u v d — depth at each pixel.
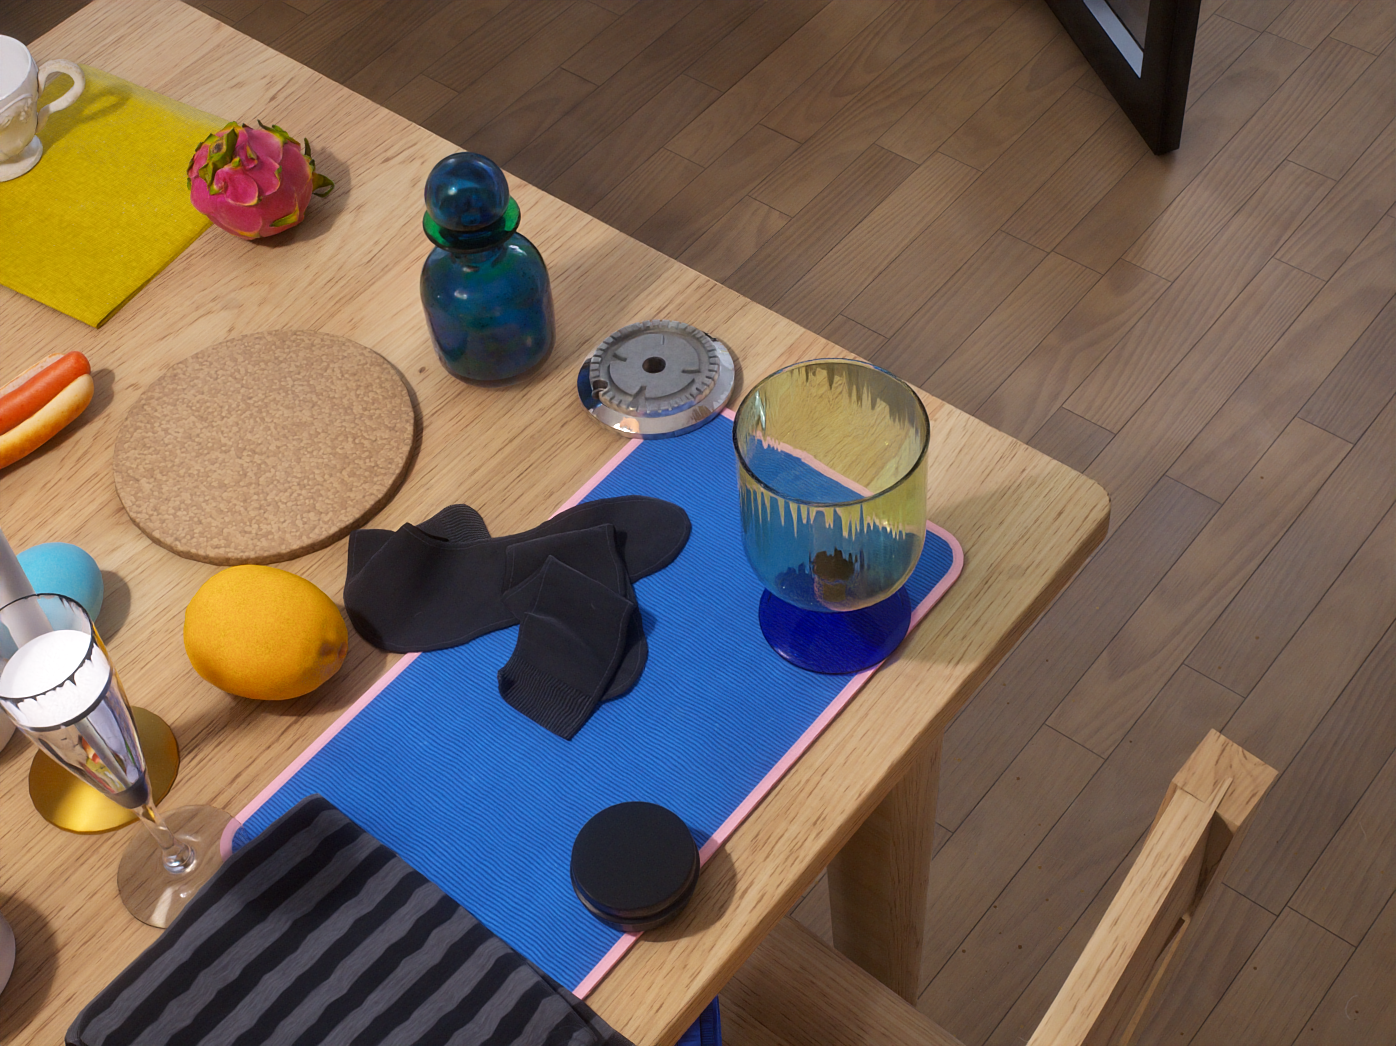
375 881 1.094
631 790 1.132
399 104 2.673
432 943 1.068
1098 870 1.917
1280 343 2.316
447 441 1.306
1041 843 1.939
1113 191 2.487
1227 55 2.631
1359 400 2.256
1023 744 2.008
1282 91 2.581
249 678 1.145
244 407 1.322
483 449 1.300
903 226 2.472
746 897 1.091
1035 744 2.007
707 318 1.359
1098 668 2.058
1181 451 2.227
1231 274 2.388
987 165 2.530
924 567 1.216
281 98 1.529
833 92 2.634
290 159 1.391
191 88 1.543
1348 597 2.093
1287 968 1.845
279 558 1.249
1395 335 2.313
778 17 2.736
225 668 1.145
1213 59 2.628
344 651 1.170
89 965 1.090
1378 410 2.245
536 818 1.125
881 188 2.516
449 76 2.702
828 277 2.426
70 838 1.140
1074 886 1.909
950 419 1.291
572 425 1.308
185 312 1.394
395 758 1.155
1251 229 2.432
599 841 1.082
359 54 2.742
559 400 1.322
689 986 1.061
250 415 1.317
